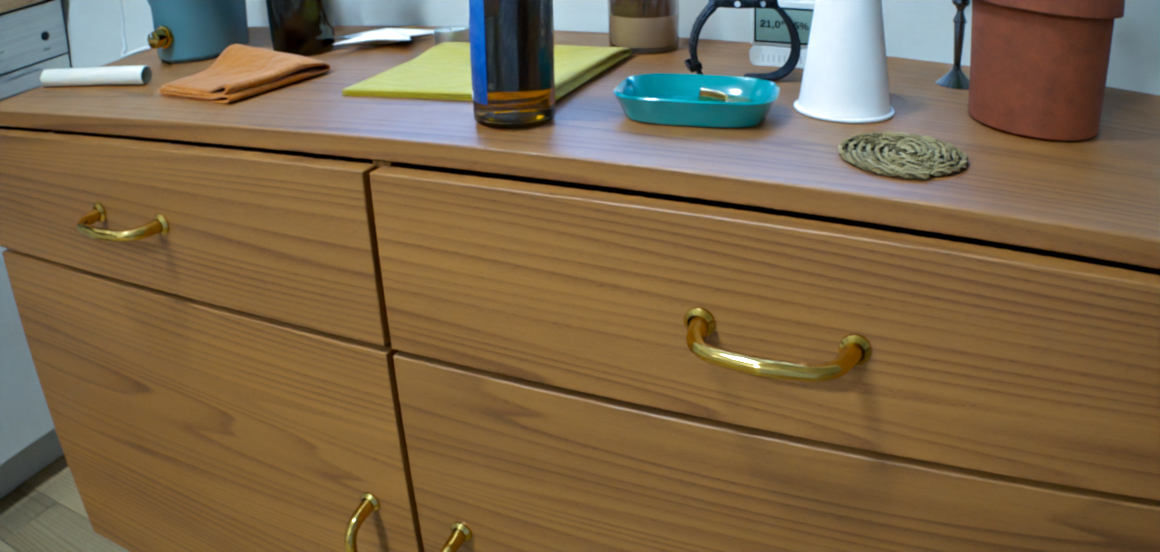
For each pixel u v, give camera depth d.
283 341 0.771
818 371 0.520
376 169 0.662
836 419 0.573
